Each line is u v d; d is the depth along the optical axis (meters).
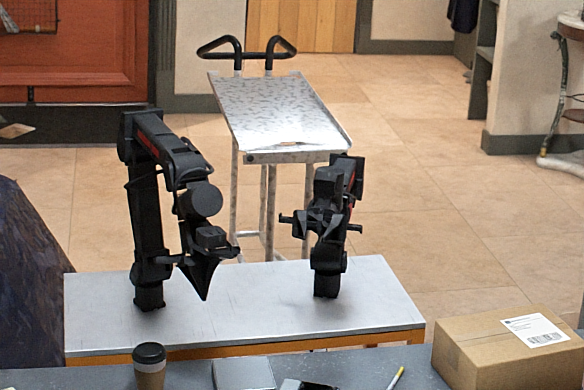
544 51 5.512
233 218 3.656
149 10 5.694
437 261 4.232
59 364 2.986
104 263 3.881
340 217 1.972
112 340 1.938
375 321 2.135
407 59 7.465
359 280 2.312
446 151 5.585
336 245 2.180
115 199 4.488
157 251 2.026
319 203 2.020
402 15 7.498
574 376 1.977
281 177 4.966
